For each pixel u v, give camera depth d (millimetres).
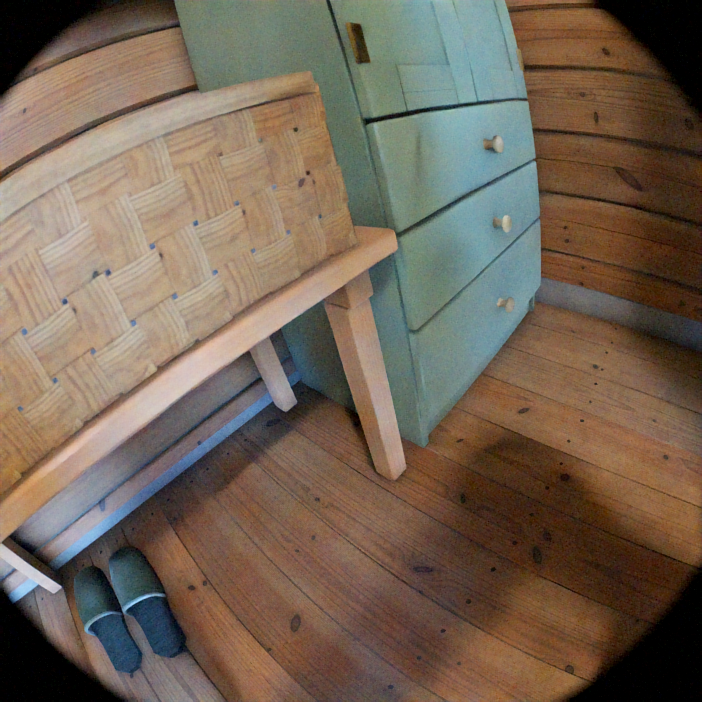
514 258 739
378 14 323
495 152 581
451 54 431
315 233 366
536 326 918
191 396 767
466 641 385
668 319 697
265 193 315
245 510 675
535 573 441
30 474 212
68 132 431
